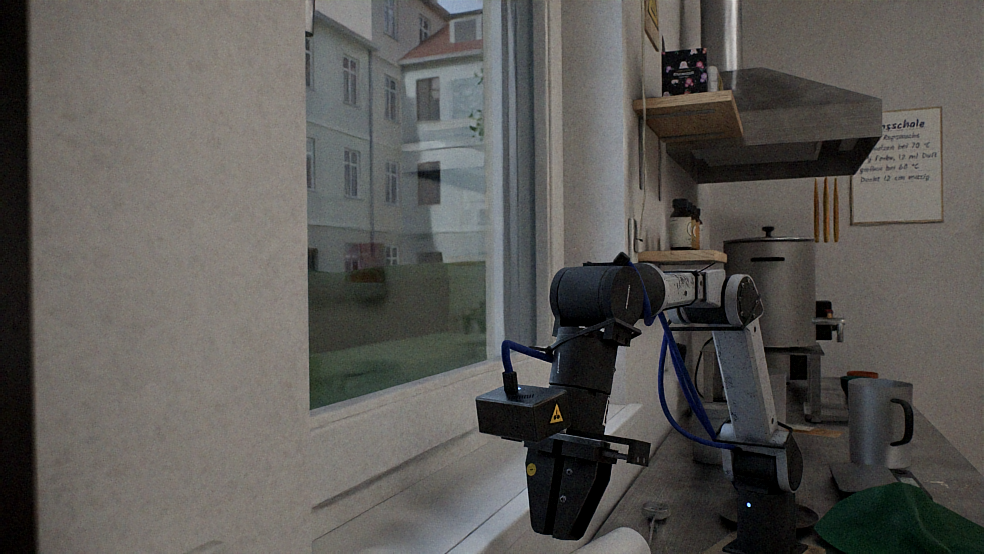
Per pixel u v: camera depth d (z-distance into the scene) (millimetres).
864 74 2731
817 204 2576
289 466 450
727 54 2112
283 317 446
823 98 1767
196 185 380
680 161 2137
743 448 963
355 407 725
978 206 2590
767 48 2866
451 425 918
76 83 315
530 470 649
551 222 1329
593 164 1415
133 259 343
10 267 248
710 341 2303
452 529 714
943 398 2640
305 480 464
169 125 363
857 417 1487
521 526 756
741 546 971
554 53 1345
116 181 334
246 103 416
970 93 2595
